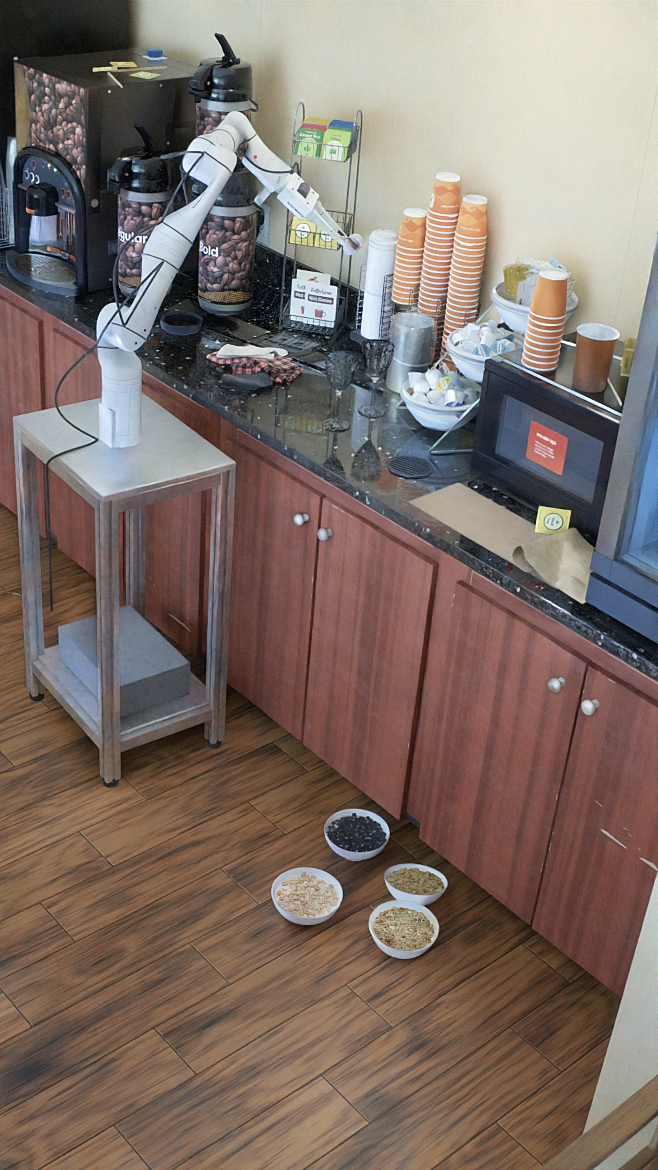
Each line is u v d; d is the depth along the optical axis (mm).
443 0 3358
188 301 4022
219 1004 2986
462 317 3507
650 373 2449
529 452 3047
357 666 3340
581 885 2956
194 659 4066
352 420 3415
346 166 3803
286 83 3886
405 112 3571
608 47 3040
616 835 2827
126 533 3793
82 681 3677
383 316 3720
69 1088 2774
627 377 3017
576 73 3127
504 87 3298
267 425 3360
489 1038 2953
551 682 2795
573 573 2855
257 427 3348
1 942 3092
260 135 4040
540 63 3195
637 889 2827
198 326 3814
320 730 3546
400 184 3665
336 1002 3012
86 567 4264
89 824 3441
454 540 2948
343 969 3094
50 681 3696
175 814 3493
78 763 3635
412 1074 2860
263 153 3431
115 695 3415
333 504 3220
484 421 3125
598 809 2845
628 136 3073
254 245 3809
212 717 3658
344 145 3592
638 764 2719
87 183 3851
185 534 3761
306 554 3361
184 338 3786
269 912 3228
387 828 3406
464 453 3303
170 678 3602
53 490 4320
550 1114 2795
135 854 3362
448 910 3270
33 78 3898
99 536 3183
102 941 3117
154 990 3007
